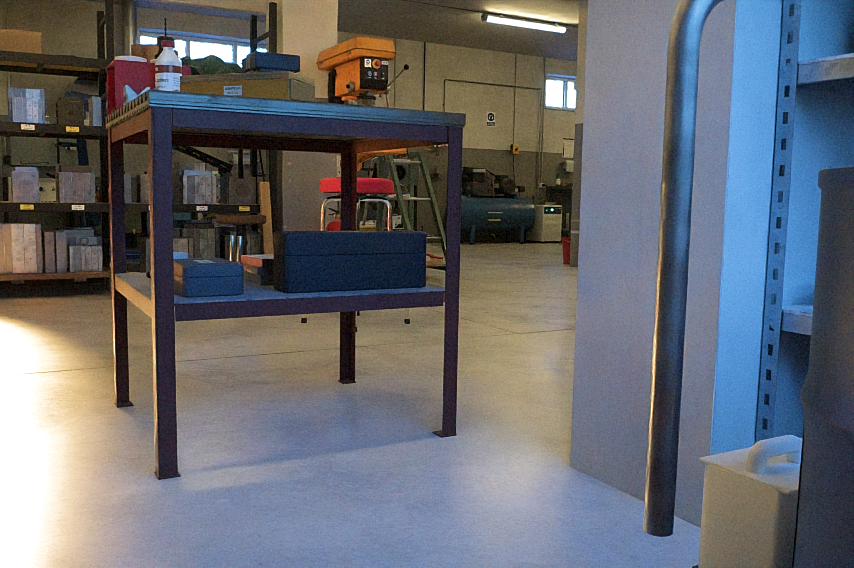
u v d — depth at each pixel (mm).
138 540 1456
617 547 1465
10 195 7944
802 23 1529
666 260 550
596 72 1773
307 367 2960
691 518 1577
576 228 7570
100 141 5553
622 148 1711
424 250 2113
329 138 2542
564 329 3935
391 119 1947
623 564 1396
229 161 9767
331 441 2072
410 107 10891
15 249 4652
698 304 1542
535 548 1456
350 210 2697
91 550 1410
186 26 9347
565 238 7887
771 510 862
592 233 1807
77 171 5133
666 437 562
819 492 625
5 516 1548
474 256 8769
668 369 556
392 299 2012
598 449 1817
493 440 2106
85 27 8821
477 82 11320
